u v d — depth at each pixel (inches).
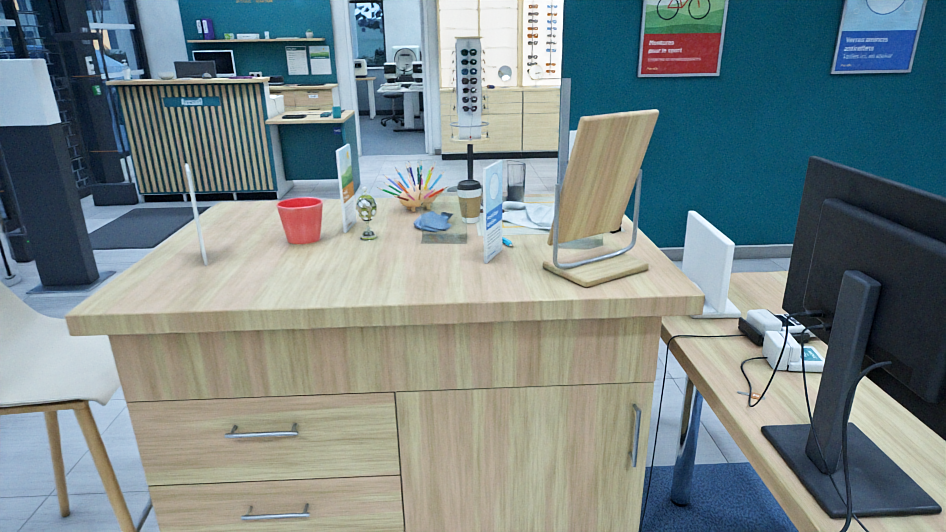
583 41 141.83
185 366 49.38
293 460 53.20
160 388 50.00
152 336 48.28
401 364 50.28
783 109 149.81
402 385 51.01
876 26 143.41
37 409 58.27
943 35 145.31
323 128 233.34
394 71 378.88
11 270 152.01
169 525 55.09
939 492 39.19
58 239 147.10
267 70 292.53
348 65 294.76
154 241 183.87
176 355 48.99
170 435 51.67
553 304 45.51
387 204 71.72
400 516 56.01
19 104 135.62
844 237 38.62
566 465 54.84
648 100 147.44
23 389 59.10
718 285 60.89
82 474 85.85
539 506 56.38
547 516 56.86
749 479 83.00
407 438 52.95
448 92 285.14
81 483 84.11
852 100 149.84
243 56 289.75
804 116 150.69
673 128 150.18
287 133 233.36
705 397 52.30
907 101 150.60
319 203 57.68
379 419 52.11
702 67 144.85
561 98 147.48
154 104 215.27
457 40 214.54
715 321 62.81
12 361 63.46
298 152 236.15
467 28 290.15
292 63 291.71
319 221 58.29
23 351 65.38
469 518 56.49
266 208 70.79
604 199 49.44
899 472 40.21
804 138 152.69
